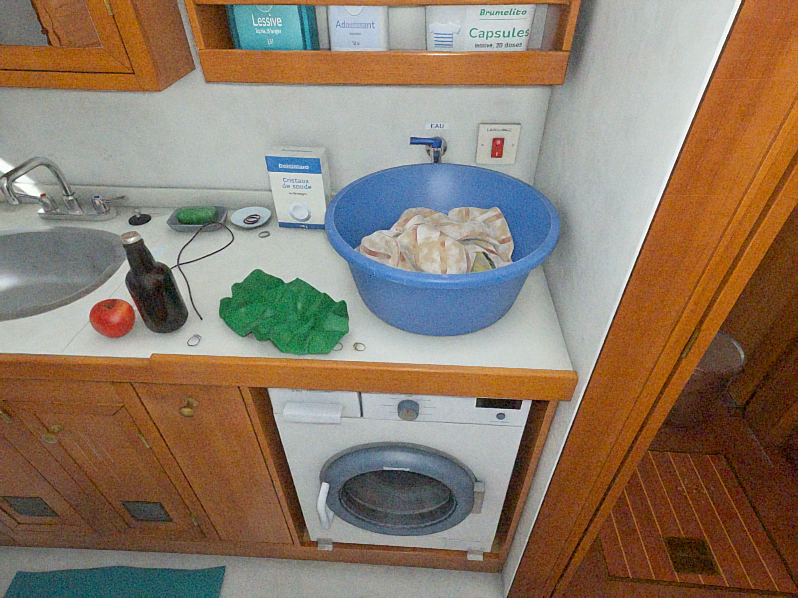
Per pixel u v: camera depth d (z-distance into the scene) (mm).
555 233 735
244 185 1101
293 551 1278
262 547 1274
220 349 769
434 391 741
